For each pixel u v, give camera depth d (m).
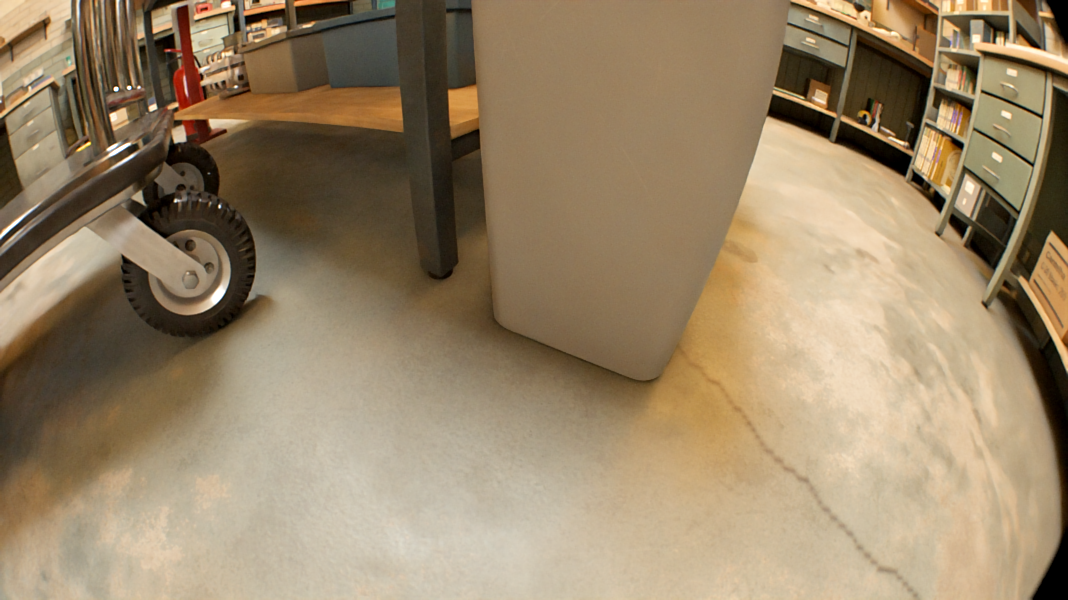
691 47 0.189
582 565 0.244
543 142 0.286
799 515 0.248
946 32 0.797
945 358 0.365
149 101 1.735
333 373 0.392
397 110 0.498
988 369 0.313
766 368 0.397
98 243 0.652
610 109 0.243
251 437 0.316
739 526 0.253
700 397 0.371
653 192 0.264
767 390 0.371
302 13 2.868
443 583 0.231
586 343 0.394
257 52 0.814
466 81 0.645
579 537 0.264
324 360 0.406
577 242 0.326
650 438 0.336
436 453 0.325
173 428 0.303
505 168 0.318
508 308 0.425
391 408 0.362
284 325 0.447
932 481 0.215
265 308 0.471
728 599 0.202
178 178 0.590
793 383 0.375
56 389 0.286
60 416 0.256
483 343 0.435
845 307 0.485
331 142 1.082
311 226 0.650
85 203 0.184
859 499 0.240
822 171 1.116
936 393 0.315
